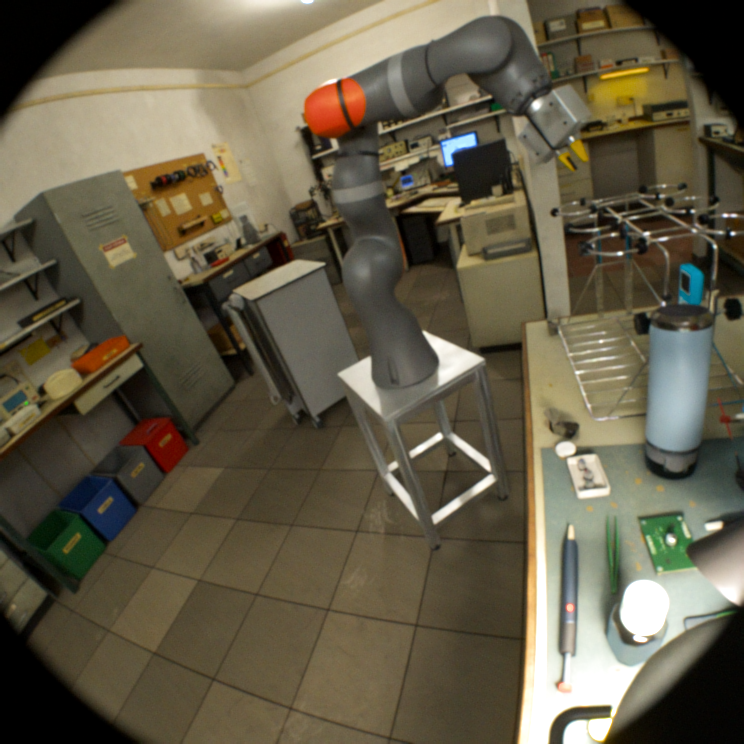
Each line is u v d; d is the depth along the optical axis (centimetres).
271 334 201.0
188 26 257.1
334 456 206.4
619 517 52.4
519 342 232.7
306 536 166.7
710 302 49.7
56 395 185.0
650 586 34.1
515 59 62.2
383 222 104.6
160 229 311.7
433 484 169.3
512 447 172.5
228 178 395.3
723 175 213.0
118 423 265.9
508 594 119.6
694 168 224.6
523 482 154.9
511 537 136.5
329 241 466.2
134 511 215.9
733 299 48.8
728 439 55.3
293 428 241.6
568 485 60.0
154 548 187.5
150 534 197.5
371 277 104.5
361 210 99.1
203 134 365.4
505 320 226.5
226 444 250.5
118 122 278.3
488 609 117.7
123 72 280.5
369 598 133.8
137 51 260.0
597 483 58.1
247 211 351.7
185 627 143.4
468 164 275.7
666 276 49.8
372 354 124.3
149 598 160.6
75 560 179.8
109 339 230.9
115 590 169.6
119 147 279.4
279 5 282.6
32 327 196.2
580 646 40.7
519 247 202.3
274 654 125.2
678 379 47.9
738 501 46.6
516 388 206.1
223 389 304.2
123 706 117.4
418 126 409.0
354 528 162.5
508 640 107.8
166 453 241.5
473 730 90.2
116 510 205.6
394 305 111.1
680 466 51.1
